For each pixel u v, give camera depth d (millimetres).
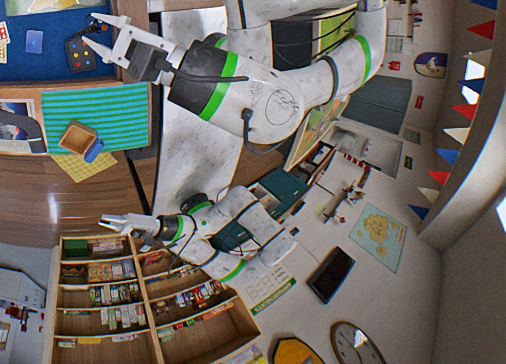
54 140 659
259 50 398
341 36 536
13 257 1279
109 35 773
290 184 821
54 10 775
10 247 1300
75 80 738
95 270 763
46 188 1370
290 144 592
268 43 394
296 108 127
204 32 647
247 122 157
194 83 211
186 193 612
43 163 1385
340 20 538
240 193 417
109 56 328
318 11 980
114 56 307
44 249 1307
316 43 546
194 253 240
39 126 658
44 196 1364
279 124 134
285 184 889
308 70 212
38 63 768
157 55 212
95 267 808
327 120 488
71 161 913
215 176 615
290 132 123
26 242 1315
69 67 767
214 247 675
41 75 766
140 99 667
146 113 665
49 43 772
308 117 517
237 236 607
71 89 670
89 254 1146
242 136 172
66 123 663
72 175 918
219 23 648
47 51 770
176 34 646
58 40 772
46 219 1346
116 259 895
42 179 1376
